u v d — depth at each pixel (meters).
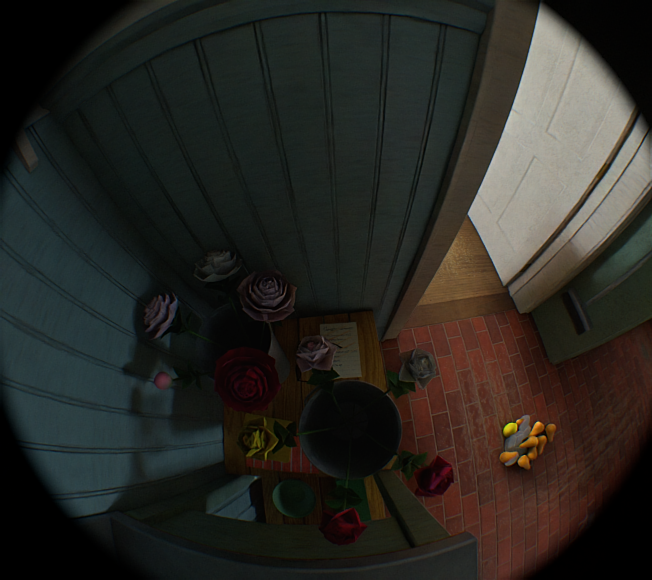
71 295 0.218
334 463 0.383
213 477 0.493
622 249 0.504
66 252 0.208
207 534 0.206
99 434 0.208
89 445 0.178
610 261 0.585
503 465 0.770
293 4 0.127
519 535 0.493
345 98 0.255
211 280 0.414
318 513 0.642
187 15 0.106
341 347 0.786
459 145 0.305
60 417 0.145
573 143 0.566
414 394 1.053
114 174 0.269
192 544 0.152
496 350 1.129
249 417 0.658
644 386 0.678
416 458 0.286
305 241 0.518
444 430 0.934
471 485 0.748
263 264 0.574
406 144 0.325
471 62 0.189
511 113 0.913
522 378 1.014
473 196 0.405
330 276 0.655
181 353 0.529
